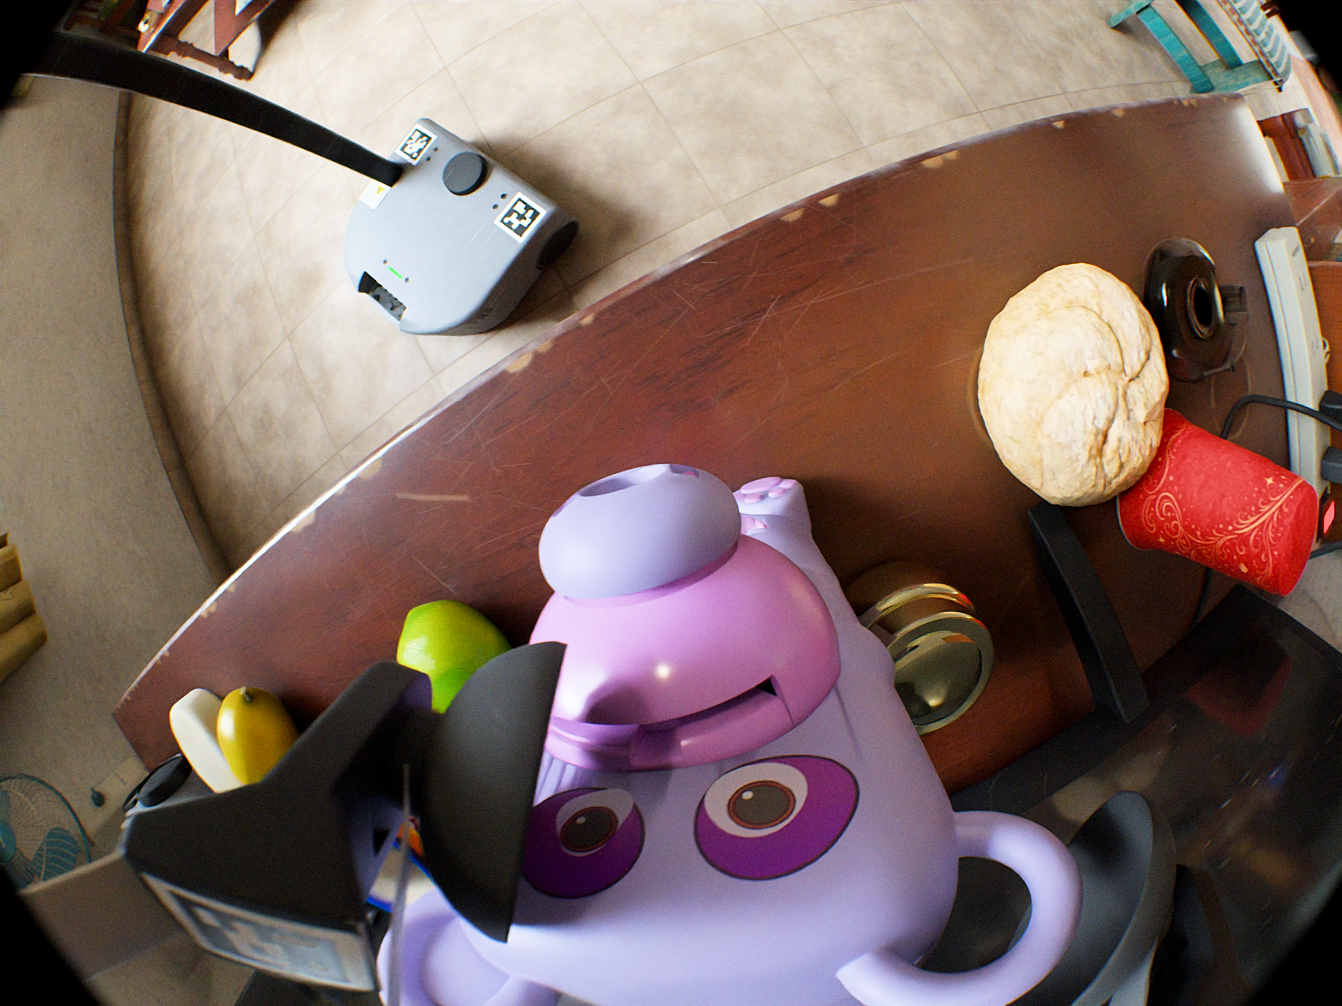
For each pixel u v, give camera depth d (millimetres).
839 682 82
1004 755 241
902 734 71
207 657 262
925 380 193
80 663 477
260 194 806
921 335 189
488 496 215
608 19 707
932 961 109
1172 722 125
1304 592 208
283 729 231
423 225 683
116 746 484
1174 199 153
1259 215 137
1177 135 139
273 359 908
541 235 703
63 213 483
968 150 166
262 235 834
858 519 209
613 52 730
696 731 73
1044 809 141
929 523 208
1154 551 204
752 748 72
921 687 164
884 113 734
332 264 852
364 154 551
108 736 475
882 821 51
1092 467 153
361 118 765
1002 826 51
